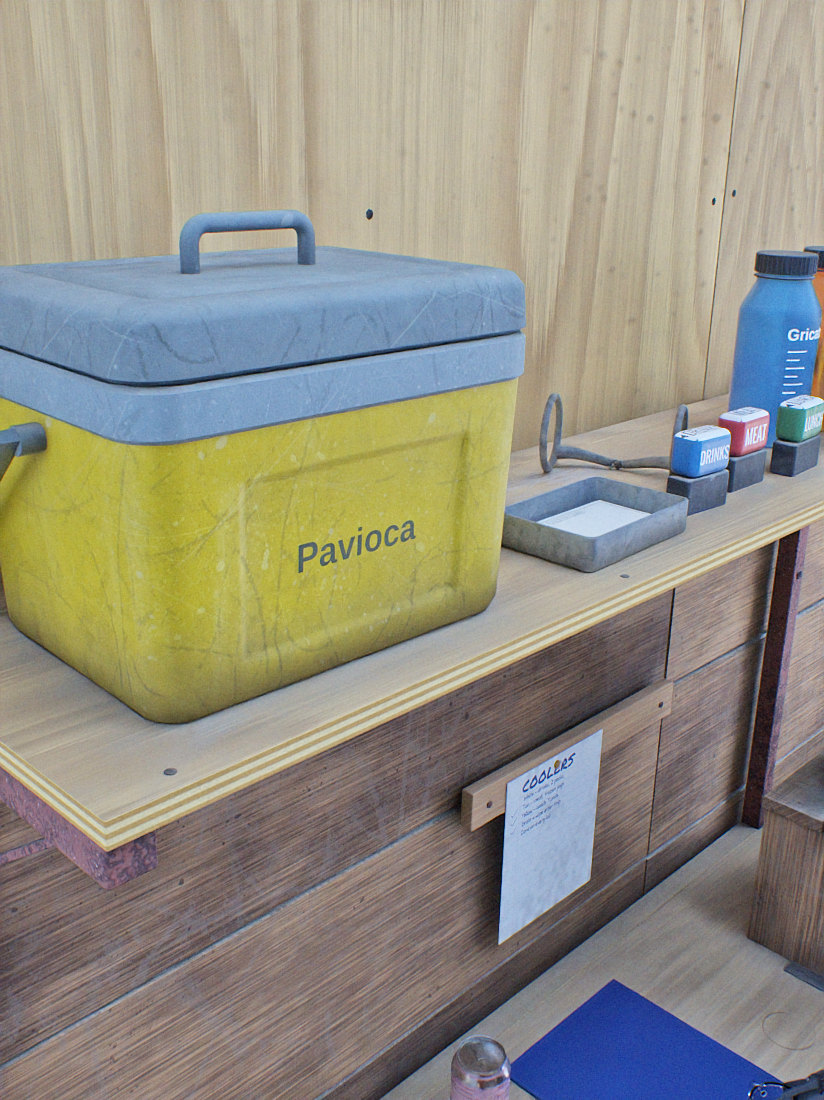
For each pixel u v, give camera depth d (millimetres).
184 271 692
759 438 1109
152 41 831
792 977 1570
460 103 1065
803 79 1493
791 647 1816
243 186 918
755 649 1827
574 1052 1431
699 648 1688
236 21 876
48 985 980
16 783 647
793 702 1993
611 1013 1496
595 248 1267
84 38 794
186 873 1063
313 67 937
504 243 1158
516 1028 1472
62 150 803
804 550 1758
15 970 951
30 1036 980
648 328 1382
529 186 1163
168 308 574
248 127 907
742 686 1827
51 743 637
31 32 767
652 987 1547
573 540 895
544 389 1266
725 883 1765
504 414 762
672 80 1291
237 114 897
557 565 912
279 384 621
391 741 1230
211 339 586
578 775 1464
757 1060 1428
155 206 866
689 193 1372
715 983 1557
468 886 1406
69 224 820
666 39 1264
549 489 1106
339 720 673
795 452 1149
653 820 1721
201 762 621
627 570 904
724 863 1813
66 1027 1010
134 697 655
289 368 629
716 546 960
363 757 1204
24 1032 974
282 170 941
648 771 1671
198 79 865
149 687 643
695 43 1304
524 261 1187
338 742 677
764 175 1484
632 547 930
